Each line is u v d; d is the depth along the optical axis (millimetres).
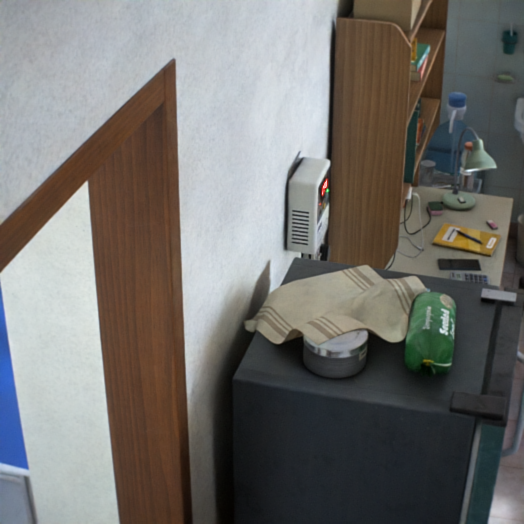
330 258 3584
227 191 2339
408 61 3184
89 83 1539
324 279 2718
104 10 1547
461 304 2624
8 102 1304
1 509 3566
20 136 1351
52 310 2383
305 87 2954
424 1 3539
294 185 2878
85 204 2221
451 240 4151
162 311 2073
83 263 2296
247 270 2609
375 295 2529
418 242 4153
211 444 2504
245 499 2520
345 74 3258
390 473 2367
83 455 2580
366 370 2384
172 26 1844
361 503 2433
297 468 2430
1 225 1331
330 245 3561
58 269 2322
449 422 2258
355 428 2331
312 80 3031
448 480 2335
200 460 2428
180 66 1918
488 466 2288
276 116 2676
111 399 2220
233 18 2193
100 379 2443
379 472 2374
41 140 1413
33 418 2565
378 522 2448
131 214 1985
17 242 1377
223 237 2360
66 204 2234
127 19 1640
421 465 2334
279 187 2817
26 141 1370
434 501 2375
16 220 1366
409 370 2385
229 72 2223
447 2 4147
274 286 2924
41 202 1432
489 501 2336
